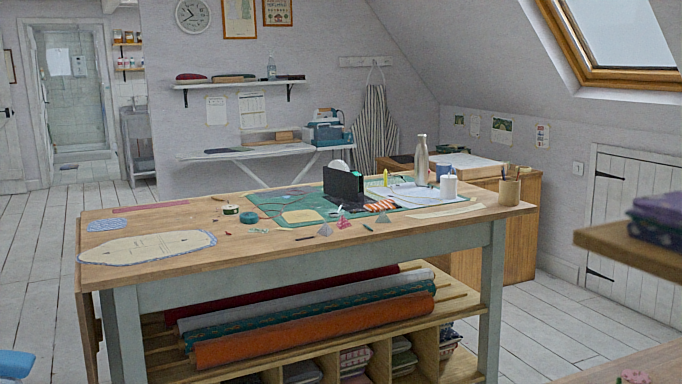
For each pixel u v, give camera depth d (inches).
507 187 94.04
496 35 140.28
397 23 174.52
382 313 89.65
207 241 79.70
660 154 123.10
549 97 144.27
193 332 83.75
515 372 110.09
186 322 87.90
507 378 108.13
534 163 159.46
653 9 98.88
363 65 182.12
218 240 80.54
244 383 89.13
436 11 152.30
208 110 164.98
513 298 142.61
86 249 78.02
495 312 97.32
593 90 133.13
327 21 174.52
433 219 88.19
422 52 177.27
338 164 100.71
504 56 144.91
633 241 25.73
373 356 97.22
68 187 275.77
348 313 87.99
